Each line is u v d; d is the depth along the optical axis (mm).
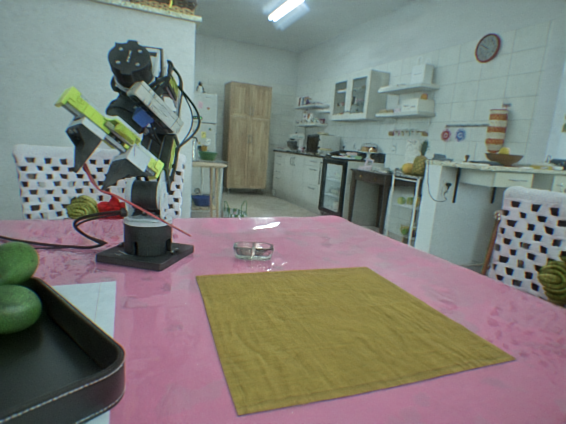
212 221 1097
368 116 4870
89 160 1044
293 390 388
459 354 484
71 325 444
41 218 976
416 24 4432
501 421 368
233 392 377
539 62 3124
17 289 449
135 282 639
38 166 980
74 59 1636
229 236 989
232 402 365
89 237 759
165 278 667
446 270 808
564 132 3876
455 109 3918
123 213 704
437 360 466
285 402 369
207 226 1056
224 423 338
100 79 1691
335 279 723
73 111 537
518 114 3293
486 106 3583
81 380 317
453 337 529
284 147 7667
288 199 6658
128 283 632
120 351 363
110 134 587
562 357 499
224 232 1025
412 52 4497
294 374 415
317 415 357
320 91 6600
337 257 875
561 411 390
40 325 470
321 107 6356
